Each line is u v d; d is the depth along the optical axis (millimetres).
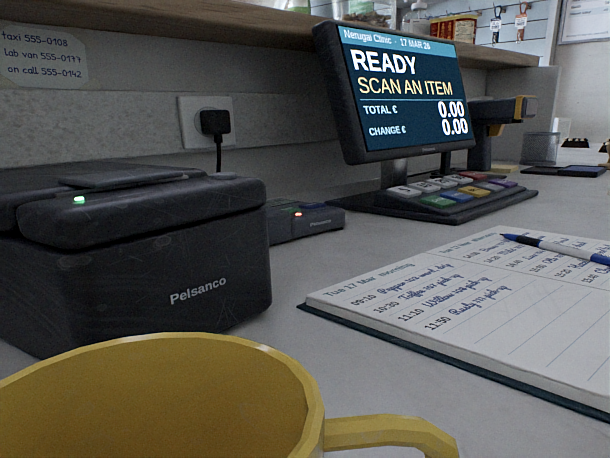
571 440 212
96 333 242
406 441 117
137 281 252
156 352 146
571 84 2271
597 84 2203
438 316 316
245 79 733
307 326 330
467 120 840
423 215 626
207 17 535
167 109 622
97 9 457
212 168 726
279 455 143
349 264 460
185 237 272
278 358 131
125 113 584
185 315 283
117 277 243
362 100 638
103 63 579
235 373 146
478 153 957
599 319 307
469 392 250
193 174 340
